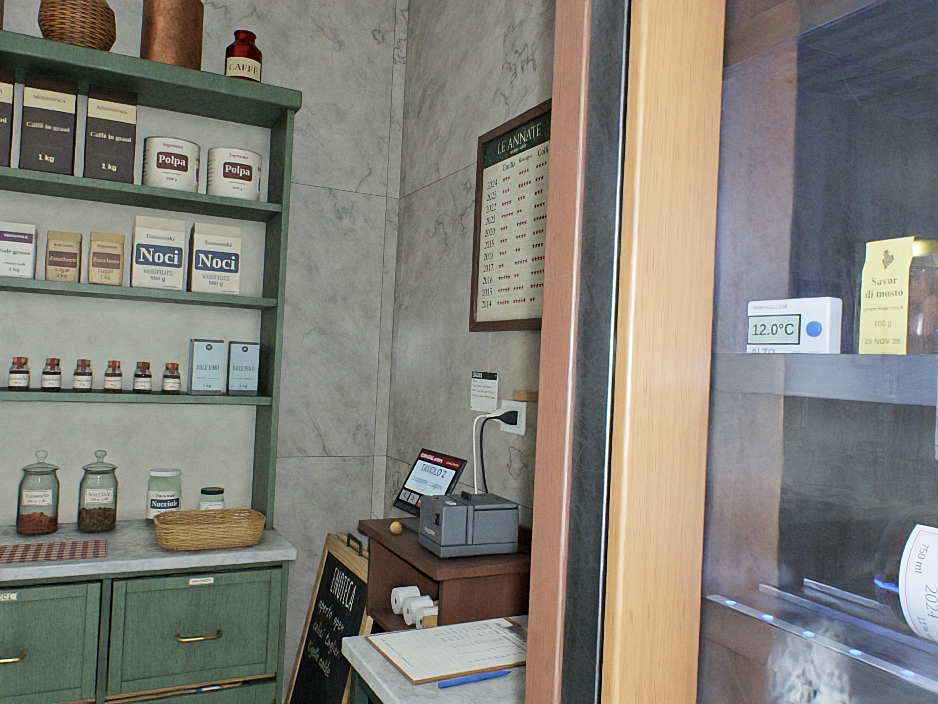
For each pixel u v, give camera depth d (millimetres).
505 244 2001
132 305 2341
